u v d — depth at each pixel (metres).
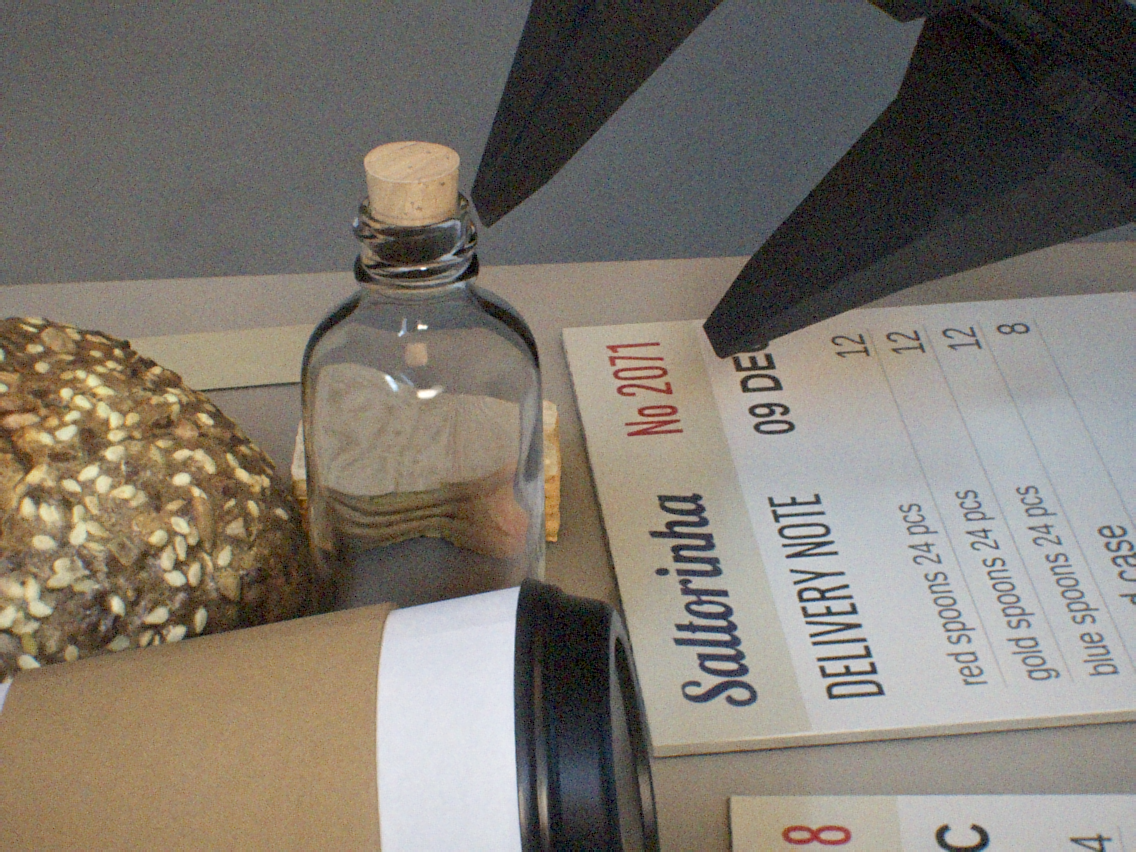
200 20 1.372
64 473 0.561
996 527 0.604
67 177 1.405
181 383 0.597
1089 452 0.627
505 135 0.576
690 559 0.596
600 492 0.617
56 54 1.376
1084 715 0.553
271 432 0.644
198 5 1.368
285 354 0.670
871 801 0.532
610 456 0.628
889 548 0.598
